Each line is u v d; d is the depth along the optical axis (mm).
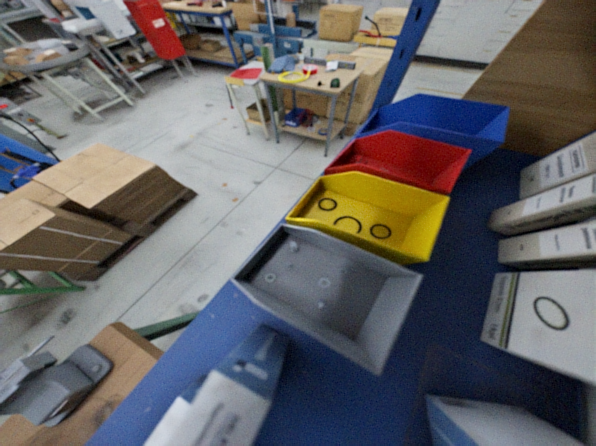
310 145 2181
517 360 200
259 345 166
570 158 261
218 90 2942
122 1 2266
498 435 140
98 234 1288
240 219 1694
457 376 195
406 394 190
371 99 2068
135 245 1578
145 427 185
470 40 2697
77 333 1272
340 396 191
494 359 201
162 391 198
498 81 316
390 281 230
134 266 1503
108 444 180
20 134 2065
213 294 1369
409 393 190
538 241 218
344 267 255
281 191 1843
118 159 1432
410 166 334
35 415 406
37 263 1094
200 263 1494
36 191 1344
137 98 2909
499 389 189
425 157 303
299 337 218
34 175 1500
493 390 189
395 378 196
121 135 2425
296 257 265
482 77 320
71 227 1132
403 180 244
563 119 325
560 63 271
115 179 1323
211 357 212
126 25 2363
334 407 187
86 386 457
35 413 407
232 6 2400
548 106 318
